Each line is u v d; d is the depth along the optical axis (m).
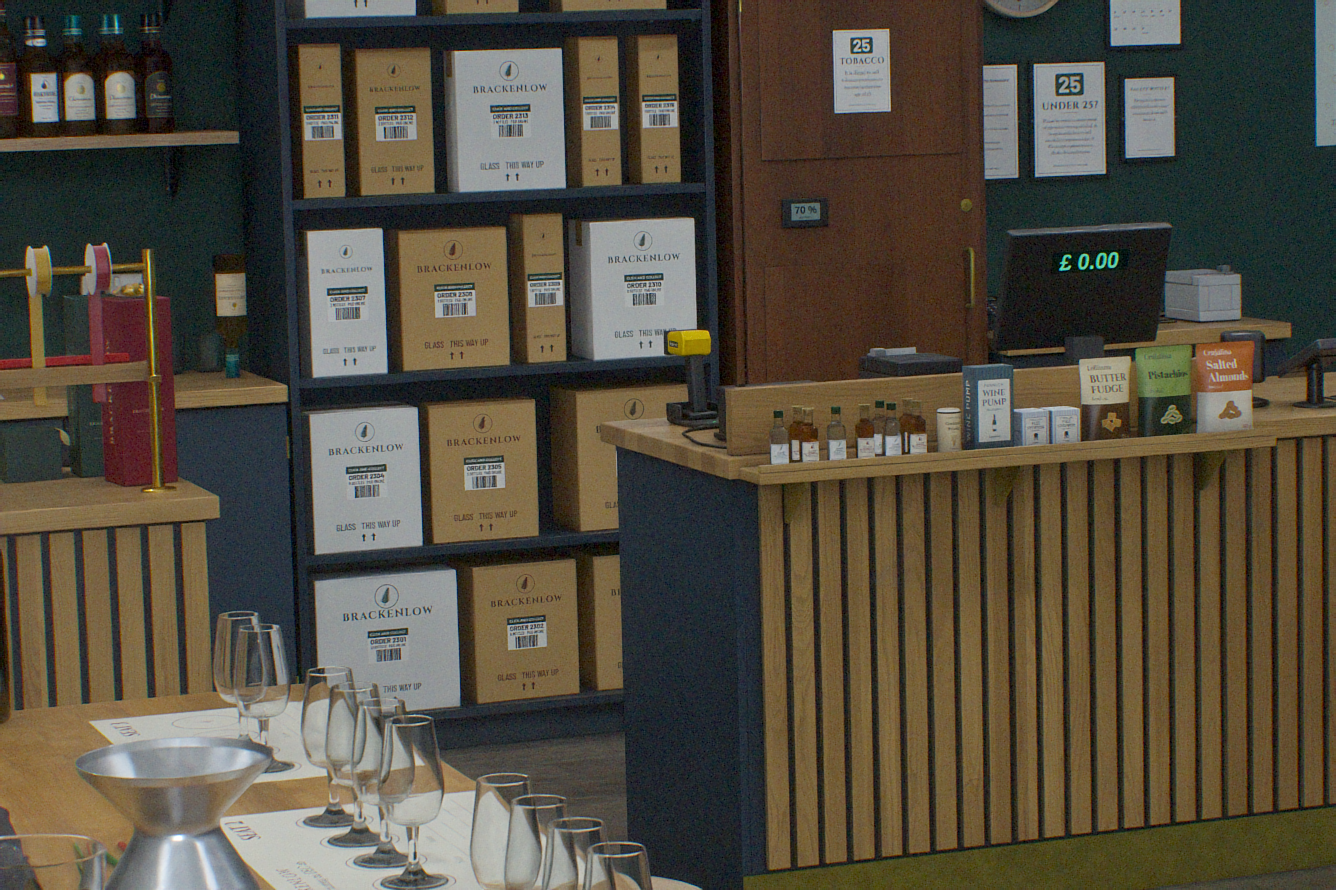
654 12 8.306
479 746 8.355
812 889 6.557
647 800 6.980
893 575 6.538
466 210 8.582
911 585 6.554
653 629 6.880
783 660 6.475
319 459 8.135
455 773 3.711
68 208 8.268
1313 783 6.916
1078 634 6.692
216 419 7.939
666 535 6.773
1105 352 8.739
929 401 6.546
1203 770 6.822
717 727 6.581
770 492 6.431
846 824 6.575
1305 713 6.892
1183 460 6.735
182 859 2.940
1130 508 6.704
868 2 8.428
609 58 8.305
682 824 6.798
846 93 8.431
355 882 3.238
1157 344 8.767
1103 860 6.775
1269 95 9.398
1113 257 6.868
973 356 8.631
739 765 6.486
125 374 6.121
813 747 6.515
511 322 8.653
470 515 8.299
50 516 5.942
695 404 6.936
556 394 8.512
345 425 8.151
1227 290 8.977
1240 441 6.640
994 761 6.655
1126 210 9.279
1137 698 6.753
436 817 3.500
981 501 6.607
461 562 8.394
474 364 8.261
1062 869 6.745
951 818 6.634
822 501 6.470
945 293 8.581
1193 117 9.322
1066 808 6.741
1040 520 6.638
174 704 4.141
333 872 3.280
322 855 3.349
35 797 3.647
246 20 8.237
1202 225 9.366
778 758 6.492
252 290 8.360
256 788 3.662
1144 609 6.757
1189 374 6.639
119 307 6.166
